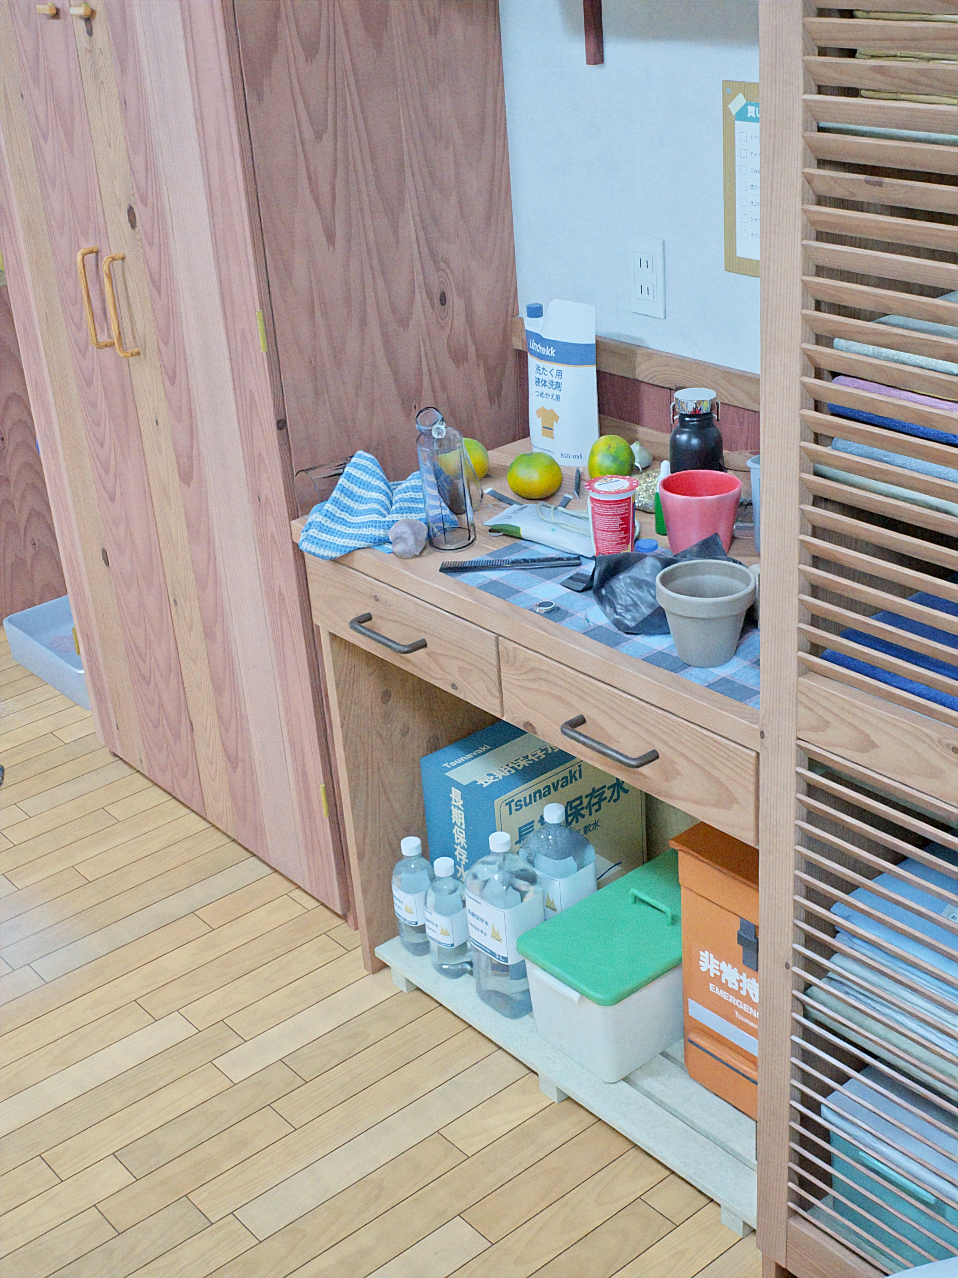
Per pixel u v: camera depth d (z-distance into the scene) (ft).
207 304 8.150
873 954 6.033
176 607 9.636
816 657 5.358
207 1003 8.923
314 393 8.120
